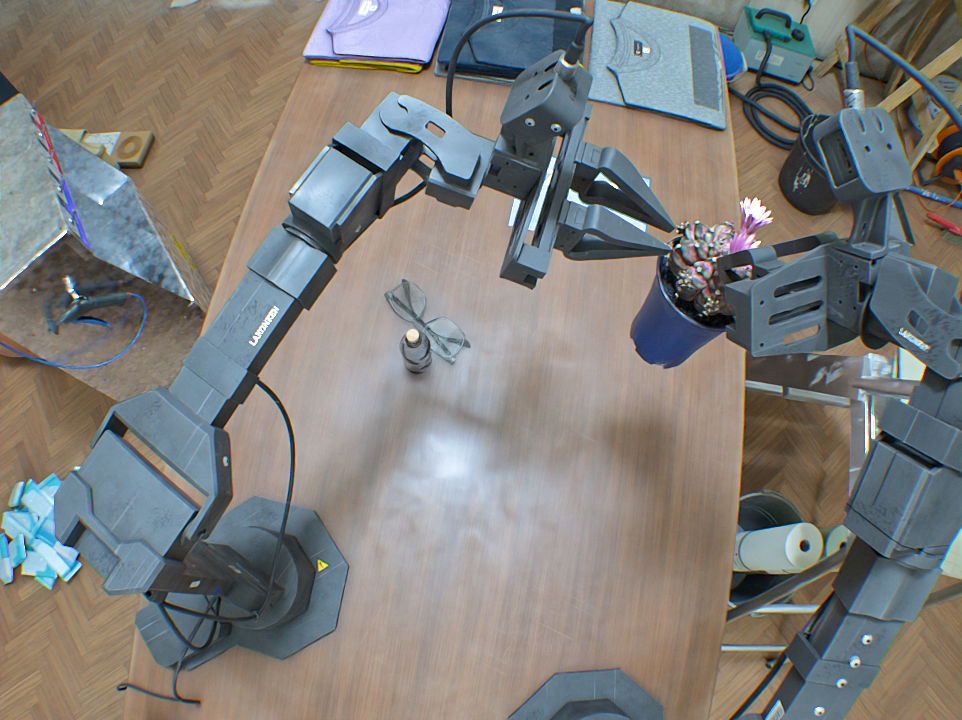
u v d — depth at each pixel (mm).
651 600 730
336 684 694
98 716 1283
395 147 387
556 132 329
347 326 851
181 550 350
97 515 335
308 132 965
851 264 283
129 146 1823
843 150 258
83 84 2013
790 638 1371
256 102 1930
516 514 768
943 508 216
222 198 1797
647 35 1033
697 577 738
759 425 1567
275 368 830
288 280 374
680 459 791
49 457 1521
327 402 815
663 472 785
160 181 1826
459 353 838
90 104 1970
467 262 883
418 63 1000
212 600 588
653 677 695
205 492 345
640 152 954
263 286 378
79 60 2067
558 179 407
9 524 1393
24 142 885
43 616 1366
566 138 445
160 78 1995
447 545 755
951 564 586
